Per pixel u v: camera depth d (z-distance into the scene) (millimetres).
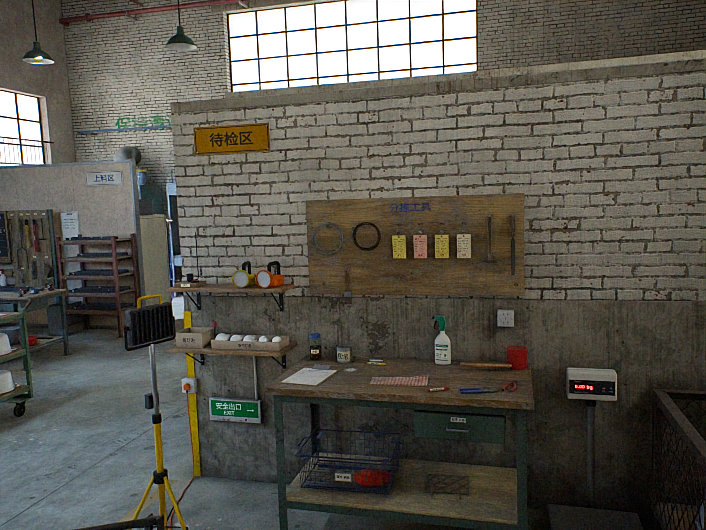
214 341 3604
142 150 12490
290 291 3675
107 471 4116
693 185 3046
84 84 12656
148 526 1864
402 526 3303
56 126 12390
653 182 3091
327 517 3421
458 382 3031
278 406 3083
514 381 2985
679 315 3130
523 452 2787
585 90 3122
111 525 1696
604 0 9975
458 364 3348
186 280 3794
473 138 3293
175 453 4363
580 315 3254
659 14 9797
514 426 3416
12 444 4653
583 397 3155
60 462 4291
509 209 3267
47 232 8669
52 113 12289
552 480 3397
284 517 3148
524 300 3320
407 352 3527
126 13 11884
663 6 9770
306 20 11464
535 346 3334
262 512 3501
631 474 3283
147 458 4297
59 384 6158
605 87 3097
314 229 3567
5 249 8885
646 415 3228
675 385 3174
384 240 3465
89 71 12589
